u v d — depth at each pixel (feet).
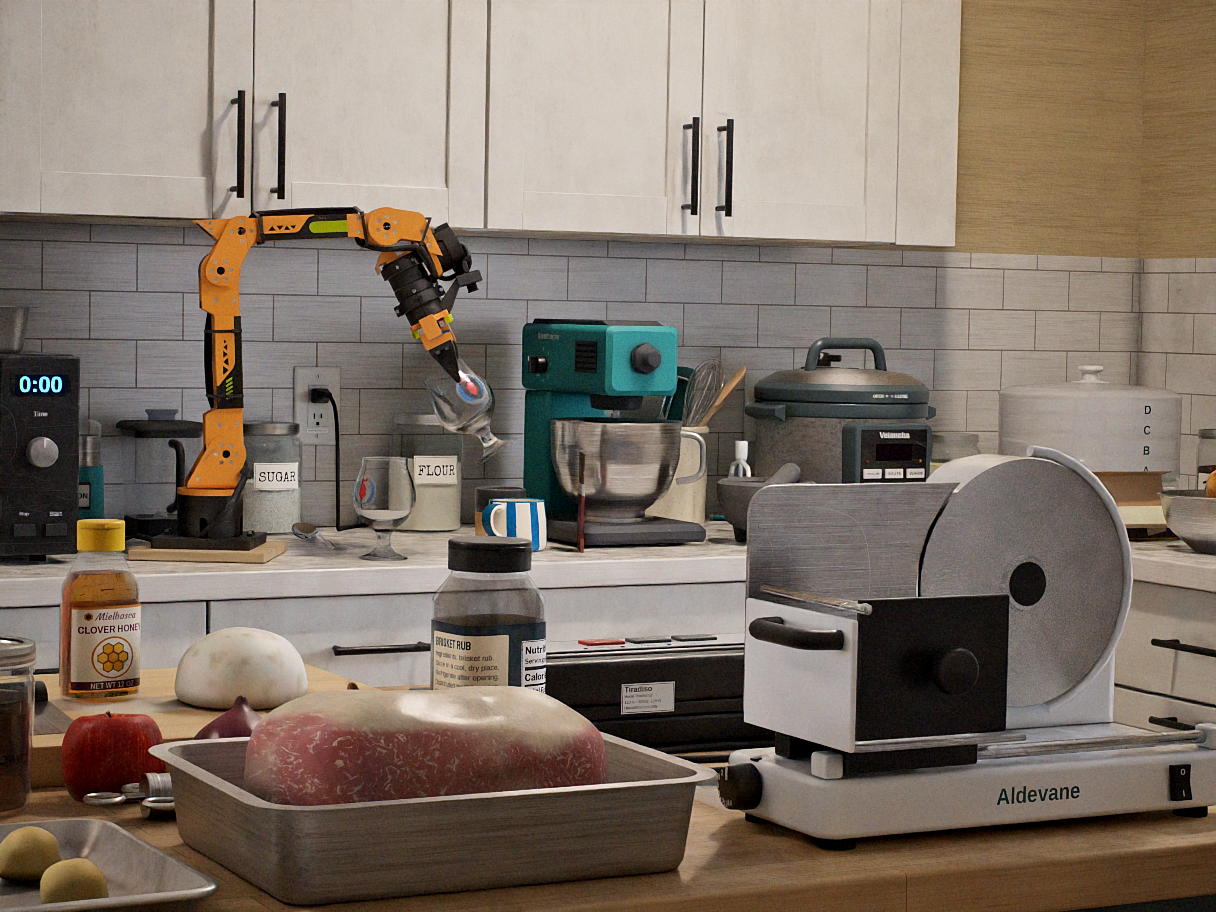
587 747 5.640
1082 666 6.605
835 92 14.176
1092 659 6.619
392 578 12.021
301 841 5.167
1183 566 12.965
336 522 13.744
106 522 7.090
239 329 12.223
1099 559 6.609
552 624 12.477
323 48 12.808
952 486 6.386
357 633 12.017
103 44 12.303
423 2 13.037
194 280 13.655
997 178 15.994
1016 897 5.776
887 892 5.616
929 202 14.475
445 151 13.139
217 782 5.385
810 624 5.867
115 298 13.466
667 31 13.680
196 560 12.046
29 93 12.129
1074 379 16.321
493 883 5.384
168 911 4.980
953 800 5.963
